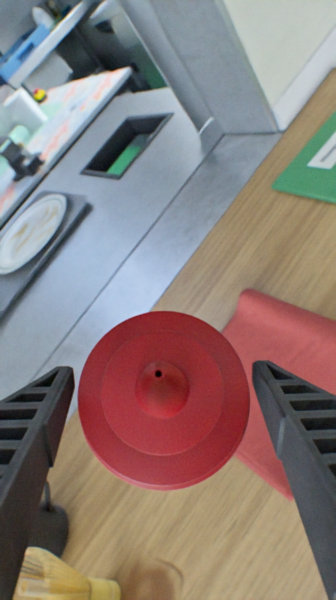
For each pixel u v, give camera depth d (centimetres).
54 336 72.7
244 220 60.7
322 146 58.7
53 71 301.6
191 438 9.8
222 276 56.8
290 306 46.2
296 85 67.0
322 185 54.4
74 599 35.7
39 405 10.0
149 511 43.3
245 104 67.1
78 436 55.5
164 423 9.9
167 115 97.0
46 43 283.3
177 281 61.7
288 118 67.1
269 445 39.4
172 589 37.7
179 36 63.5
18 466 7.8
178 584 37.6
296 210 55.7
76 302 74.8
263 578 34.0
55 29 299.0
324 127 60.8
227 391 11.1
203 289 57.5
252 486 38.7
